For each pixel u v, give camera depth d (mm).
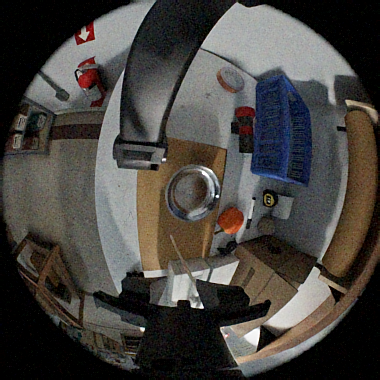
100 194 244
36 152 355
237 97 342
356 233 96
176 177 298
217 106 321
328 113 269
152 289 86
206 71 277
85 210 897
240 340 439
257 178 449
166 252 351
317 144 375
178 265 345
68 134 664
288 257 362
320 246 321
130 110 88
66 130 639
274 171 320
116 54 211
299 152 447
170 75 67
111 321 1153
